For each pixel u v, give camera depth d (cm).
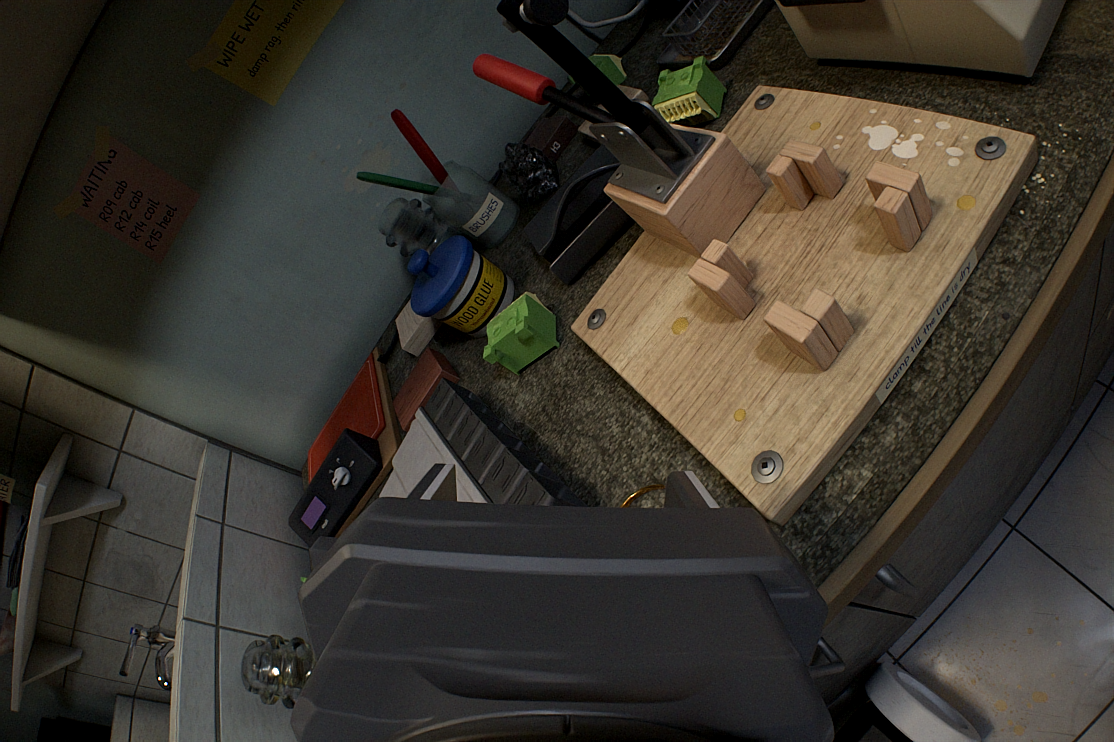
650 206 27.6
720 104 37.2
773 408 23.4
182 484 65.5
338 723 6.2
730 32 40.2
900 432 20.1
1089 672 49.9
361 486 51.3
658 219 28.3
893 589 27.8
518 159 47.8
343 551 10.0
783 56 34.5
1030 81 19.4
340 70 50.4
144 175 46.0
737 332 26.5
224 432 65.8
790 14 27.9
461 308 44.7
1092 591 54.2
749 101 32.7
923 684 65.5
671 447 29.0
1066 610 56.1
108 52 37.7
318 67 49.2
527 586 9.4
